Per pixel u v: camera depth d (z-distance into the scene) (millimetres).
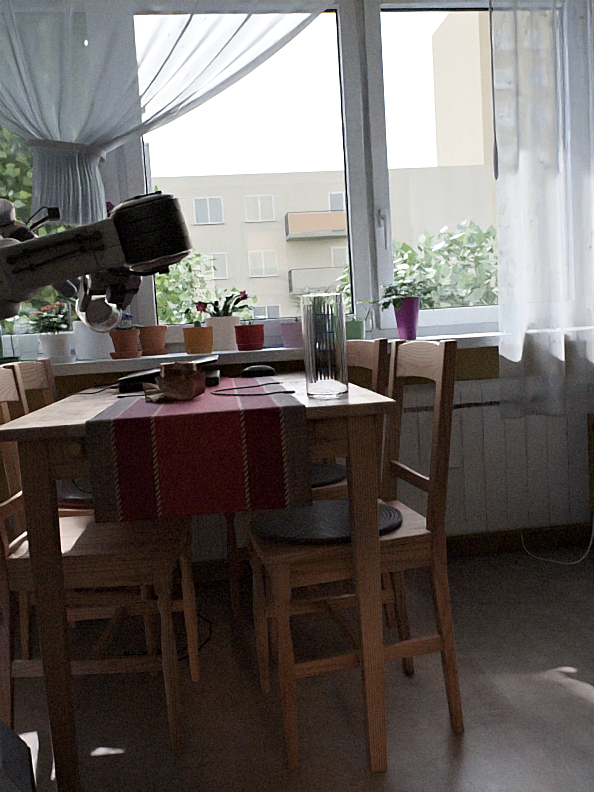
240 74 2262
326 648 2070
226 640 2166
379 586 1442
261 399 1547
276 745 1603
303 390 1718
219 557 2587
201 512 1349
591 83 2411
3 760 1169
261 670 1829
